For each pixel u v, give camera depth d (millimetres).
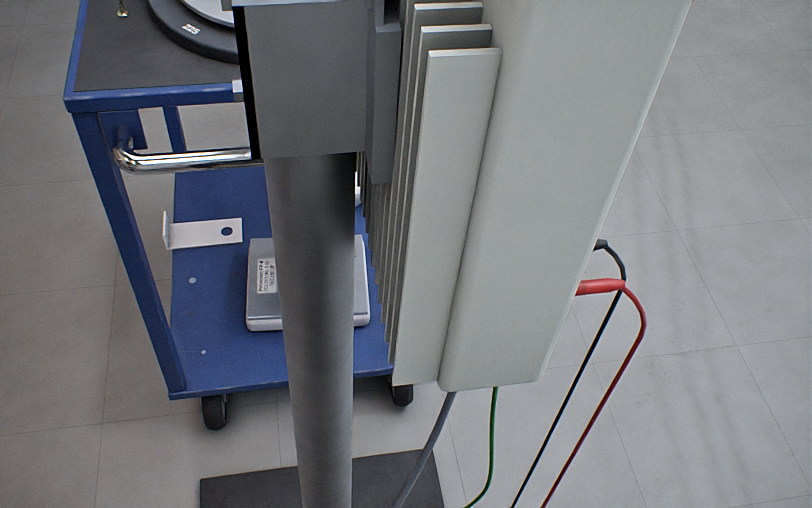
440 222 386
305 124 427
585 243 408
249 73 395
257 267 1335
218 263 1392
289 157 460
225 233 1438
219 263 1392
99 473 1287
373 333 1313
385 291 508
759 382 1475
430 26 320
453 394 647
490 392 1428
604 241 528
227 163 785
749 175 1849
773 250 1697
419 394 1417
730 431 1404
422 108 331
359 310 1289
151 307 1045
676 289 1610
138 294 1019
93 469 1291
